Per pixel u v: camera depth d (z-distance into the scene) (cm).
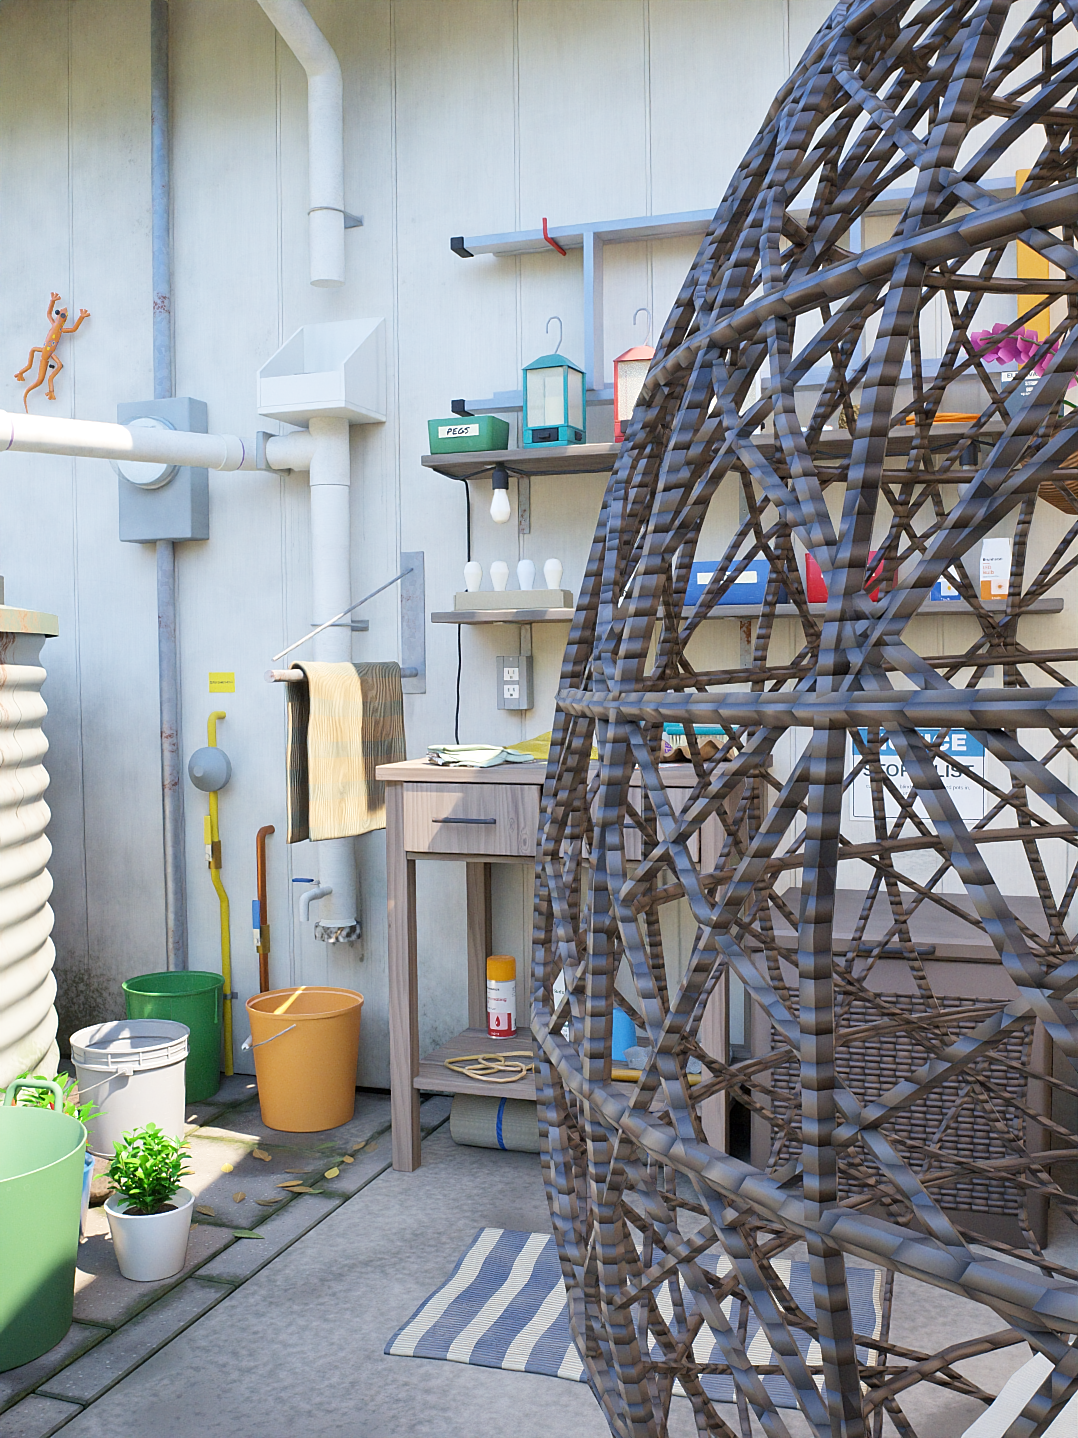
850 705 40.0
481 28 308.5
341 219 313.2
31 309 352.6
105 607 349.1
